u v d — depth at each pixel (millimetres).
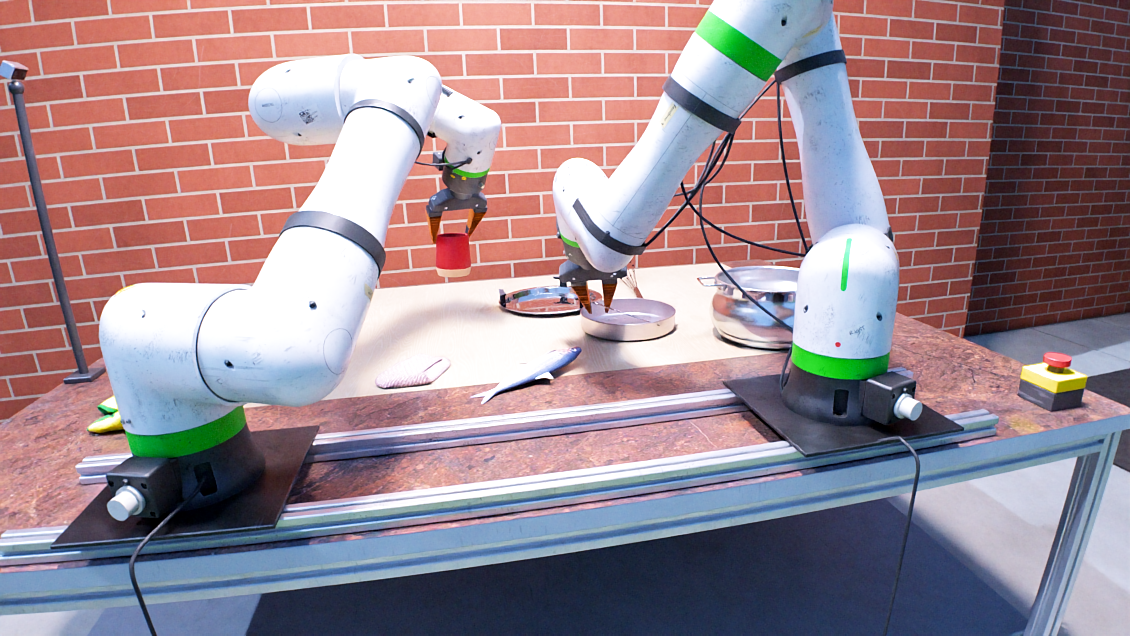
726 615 1149
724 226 2170
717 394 939
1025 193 3145
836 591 1192
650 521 740
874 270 746
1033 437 822
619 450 837
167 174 1700
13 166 1586
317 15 1677
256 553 642
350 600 1220
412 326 1445
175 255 1768
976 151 2341
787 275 1344
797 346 842
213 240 1784
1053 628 999
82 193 1655
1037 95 2985
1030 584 1457
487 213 1960
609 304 1287
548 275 1939
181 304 600
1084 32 2948
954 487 1912
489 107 1866
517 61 1846
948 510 1795
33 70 1531
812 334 806
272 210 1801
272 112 816
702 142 841
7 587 597
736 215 2169
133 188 1687
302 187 1803
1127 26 3008
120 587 633
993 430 817
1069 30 2921
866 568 1251
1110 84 3087
